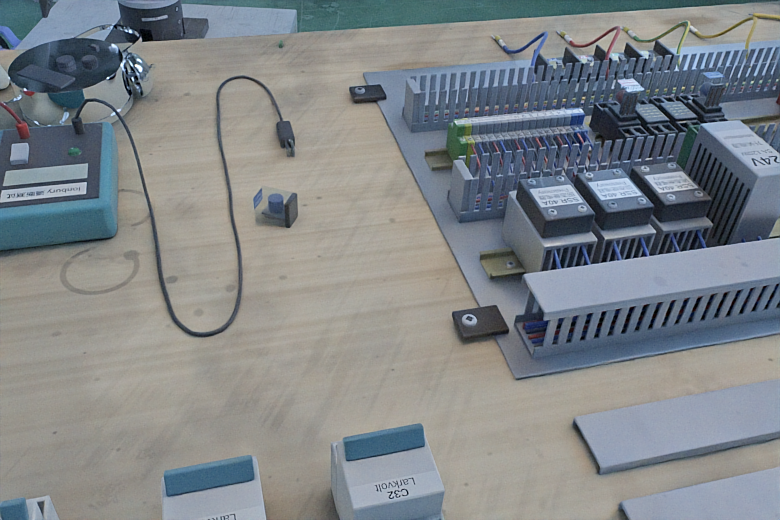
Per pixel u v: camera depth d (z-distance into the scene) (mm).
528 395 571
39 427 529
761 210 643
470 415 554
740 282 597
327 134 847
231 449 522
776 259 620
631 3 3395
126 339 596
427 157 813
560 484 513
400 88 932
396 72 965
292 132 821
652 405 558
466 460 524
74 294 632
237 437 530
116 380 564
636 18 1143
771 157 639
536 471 520
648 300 581
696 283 593
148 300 631
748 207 637
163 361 581
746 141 657
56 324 605
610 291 581
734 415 555
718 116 841
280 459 518
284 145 812
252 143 825
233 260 675
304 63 979
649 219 645
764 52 1061
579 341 597
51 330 600
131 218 714
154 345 593
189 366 578
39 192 666
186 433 531
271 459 518
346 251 692
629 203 637
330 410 552
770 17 1157
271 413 547
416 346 605
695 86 913
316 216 730
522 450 533
